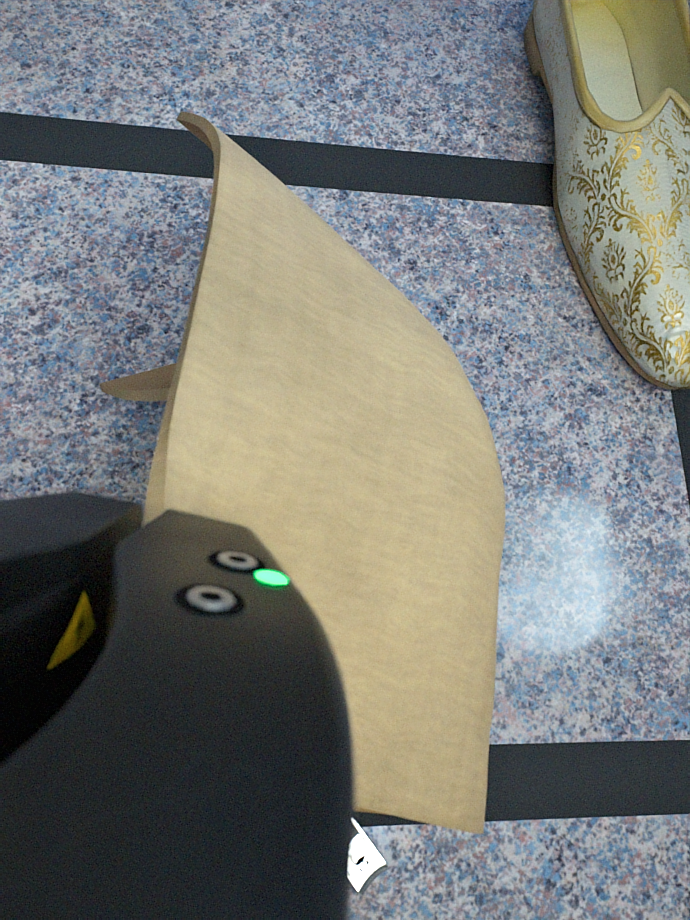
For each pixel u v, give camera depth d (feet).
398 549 0.533
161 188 1.131
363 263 0.698
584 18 1.310
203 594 0.234
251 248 0.554
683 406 1.145
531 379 1.121
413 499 0.553
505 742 0.943
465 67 1.304
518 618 0.998
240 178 0.621
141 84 1.187
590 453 1.095
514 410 1.099
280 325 0.525
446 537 0.564
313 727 0.175
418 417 0.588
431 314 1.131
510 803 0.920
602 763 0.953
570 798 0.933
